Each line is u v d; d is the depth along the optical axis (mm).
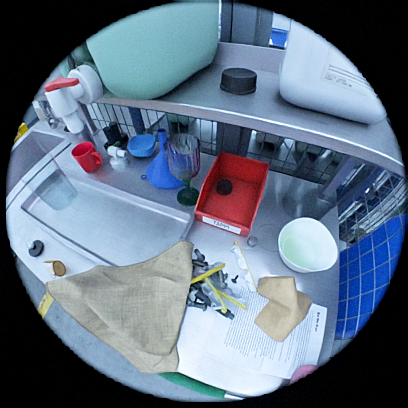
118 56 182
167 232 474
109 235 467
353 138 219
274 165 760
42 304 1045
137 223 490
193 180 592
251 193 552
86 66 198
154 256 434
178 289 337
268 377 285
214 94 290
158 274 376
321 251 414
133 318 287
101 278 300
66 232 470
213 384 282
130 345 320
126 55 186
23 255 423
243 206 523
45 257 426
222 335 336
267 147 860
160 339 300
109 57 178
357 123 247
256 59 367
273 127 244
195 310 366
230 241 461
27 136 832
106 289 268
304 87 224
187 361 308
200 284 371
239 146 693
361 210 746
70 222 490
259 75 358
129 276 357
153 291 334
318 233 425
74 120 215
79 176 567
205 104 267
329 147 232
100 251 440
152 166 569
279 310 335
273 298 332
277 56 346
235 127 601
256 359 308
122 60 188
